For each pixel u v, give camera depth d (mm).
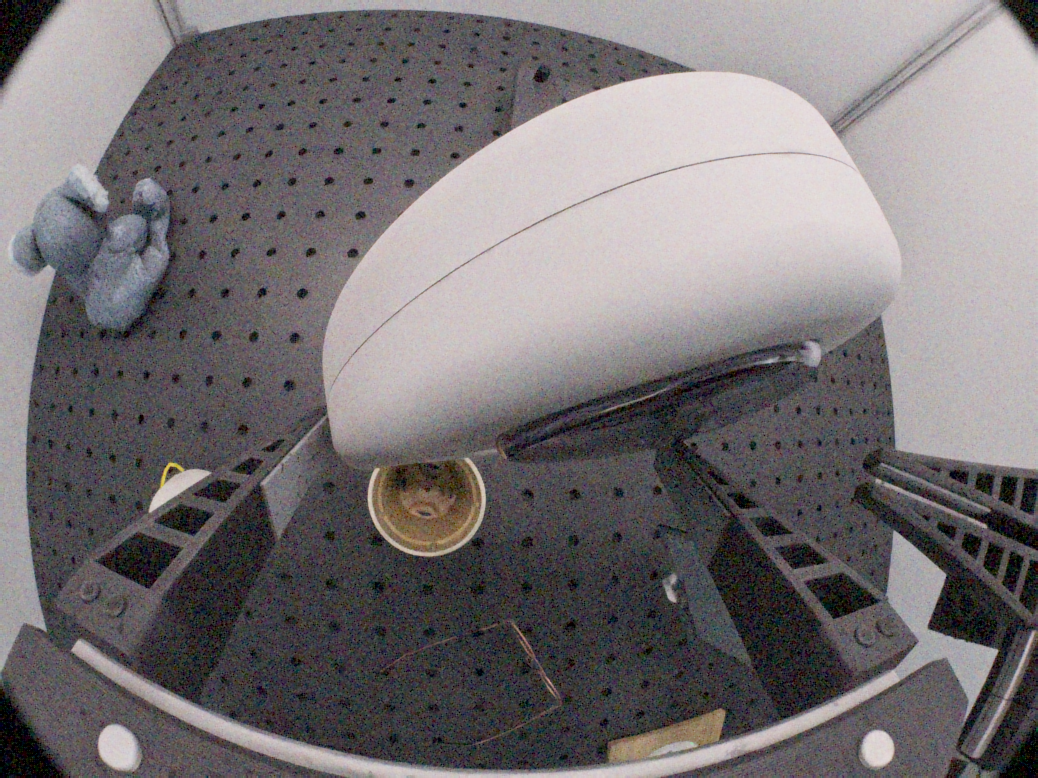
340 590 354
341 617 349
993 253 346
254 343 372
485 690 367
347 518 369
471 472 330
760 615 65
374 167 432
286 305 386
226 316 367
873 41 386
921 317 525
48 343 284
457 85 479
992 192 317
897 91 455
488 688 368
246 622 320
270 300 382
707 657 429
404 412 61
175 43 371
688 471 104
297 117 419
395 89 457
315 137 421
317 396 381
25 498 235
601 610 411
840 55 459
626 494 438
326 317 395
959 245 417
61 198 171
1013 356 326
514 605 392
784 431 507
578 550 416
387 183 433
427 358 56
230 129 393
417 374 57
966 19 189
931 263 488
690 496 101
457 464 345
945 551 62
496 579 392
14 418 228
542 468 422
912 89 417
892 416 589
